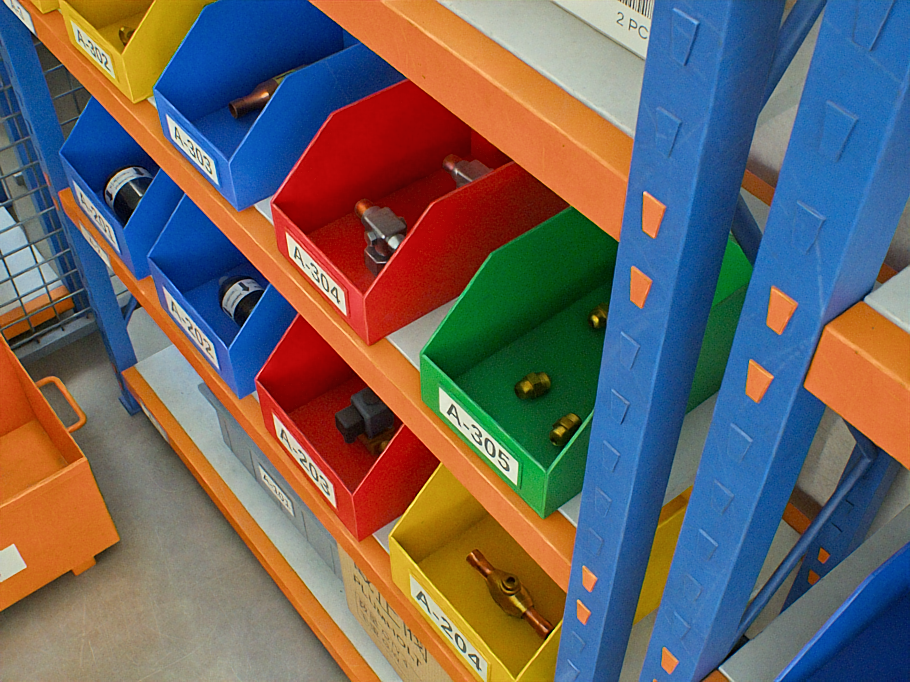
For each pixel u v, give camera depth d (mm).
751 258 639
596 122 578
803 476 1346
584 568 797
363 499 1242
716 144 496
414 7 649
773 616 1552
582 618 842
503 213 968
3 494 1942
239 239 1090
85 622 1829
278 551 1783
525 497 854
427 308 984
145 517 1963
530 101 590
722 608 680
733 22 445
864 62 398
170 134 1135
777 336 509
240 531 1827
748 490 587
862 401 488
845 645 770
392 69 1094
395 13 649
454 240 948
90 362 2199
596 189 572
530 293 933
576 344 961
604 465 698
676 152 505
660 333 583
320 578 1748
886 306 489
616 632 855
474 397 923
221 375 1452
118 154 1680
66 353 2215
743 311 520
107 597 1859
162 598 1858
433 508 1215
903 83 390
